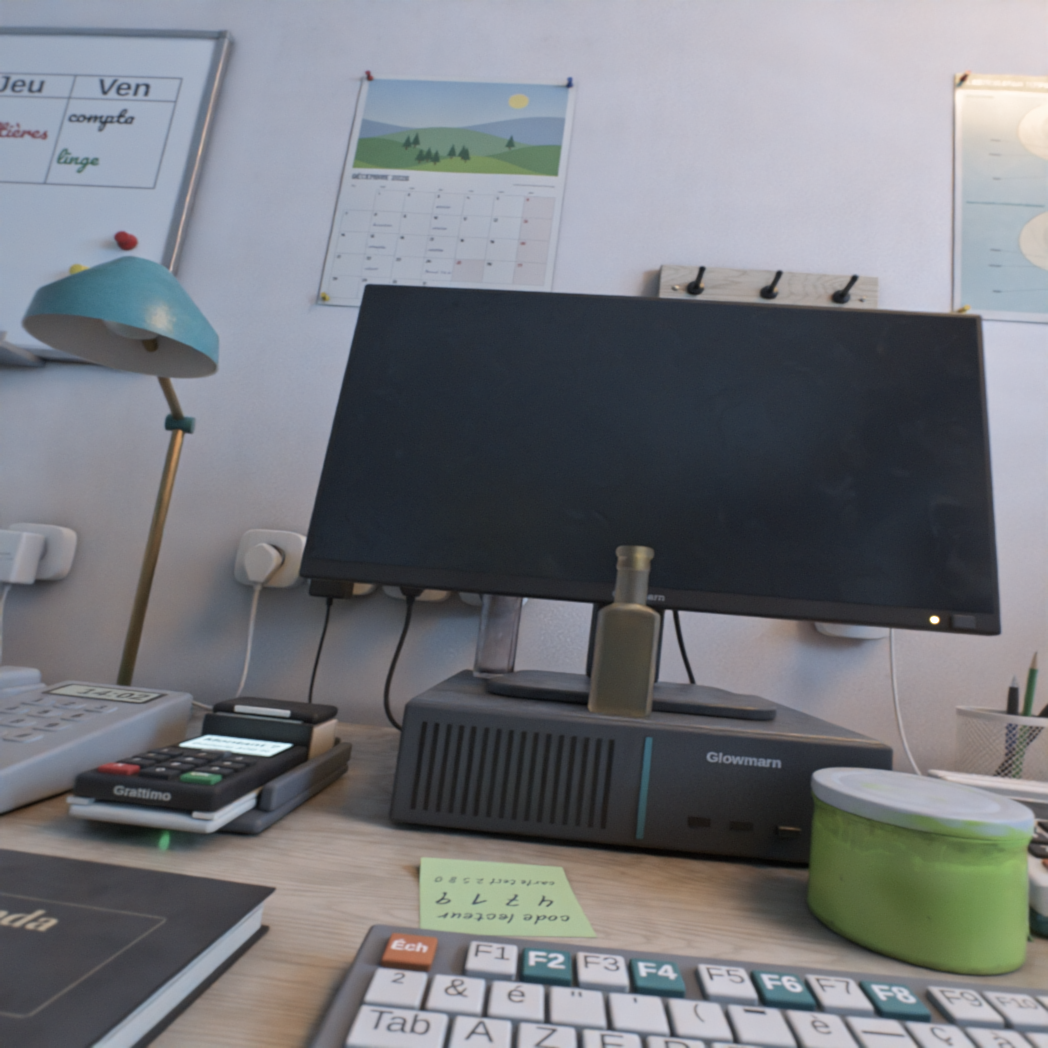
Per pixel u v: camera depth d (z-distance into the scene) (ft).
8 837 1.124
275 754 1.430
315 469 2.790
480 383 1.919
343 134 3.076
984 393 1.824
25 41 3.217
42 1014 0.593
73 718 1.497
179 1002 0.710
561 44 3.104
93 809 1.147
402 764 1.369
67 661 2.697
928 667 2.526
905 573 1.699
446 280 2.908
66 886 0.846
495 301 1.992
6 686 1.684
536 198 2.954
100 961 0.686
